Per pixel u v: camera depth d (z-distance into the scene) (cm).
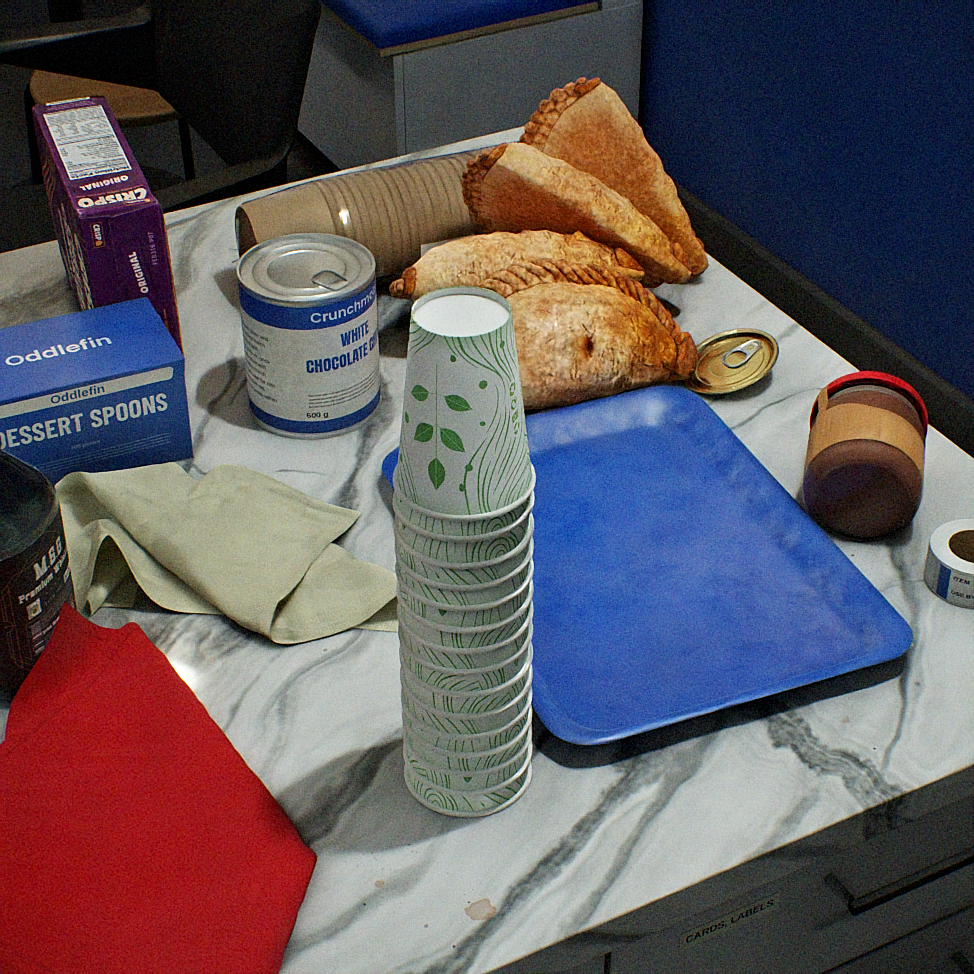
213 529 140.1
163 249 153.6
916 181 301.5
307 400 151.5
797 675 130.5
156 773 123.5
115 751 125.1
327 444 153.1
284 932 111.8
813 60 316.0
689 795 122.0
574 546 142.0
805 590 137.8
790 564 140.2
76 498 144.9
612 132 165.1
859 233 318.3
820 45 313.3
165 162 393.9
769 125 332.2
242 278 149.8
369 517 145.4
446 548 108.9
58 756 124.7
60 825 119.7
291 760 124.7
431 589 111.0
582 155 166.3
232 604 134.9
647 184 167.5
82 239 151.0
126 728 126.6
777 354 158.1
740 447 149.0
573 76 354.7
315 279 149.6
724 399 157.9
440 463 106.0
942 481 148.7
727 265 354.5
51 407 144.1
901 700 128.9
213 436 154.1
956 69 285.9
